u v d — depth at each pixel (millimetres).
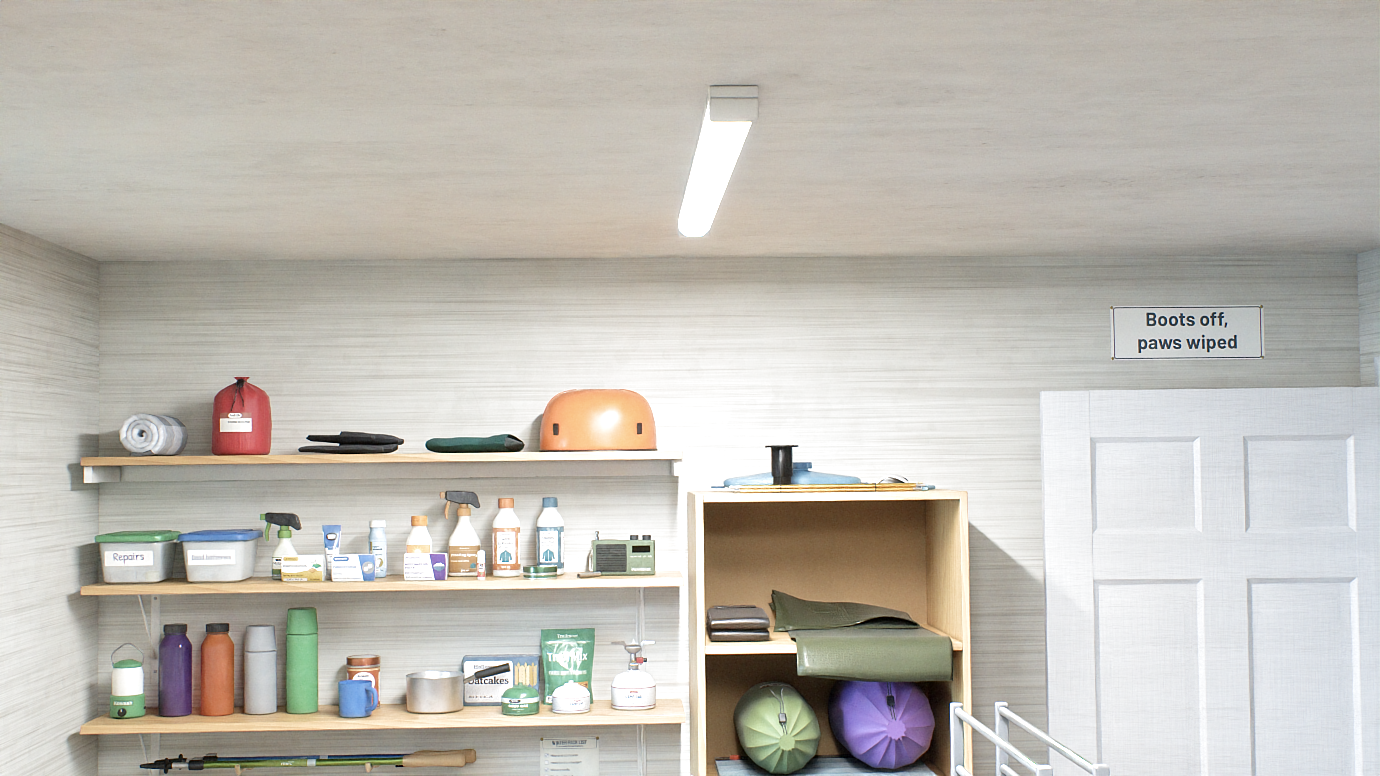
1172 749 3992
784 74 2193
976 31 1983
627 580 3870
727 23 1934
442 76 2183
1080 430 4029
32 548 3613
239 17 1884
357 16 1885
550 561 3990
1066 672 4007
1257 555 4000
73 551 3885
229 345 4108
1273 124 2563
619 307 4156
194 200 3181
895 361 4182
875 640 3705
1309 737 3980
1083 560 4016
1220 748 3985
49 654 3715
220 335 4108
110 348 4094
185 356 4102
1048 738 2492
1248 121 2538
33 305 3634
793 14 1898
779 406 4164
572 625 4118
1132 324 4213
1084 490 4023
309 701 3943
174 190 3063
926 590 4134
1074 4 1869
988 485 4180
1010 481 4183
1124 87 2294
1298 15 1927
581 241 3838
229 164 2805
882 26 1955
